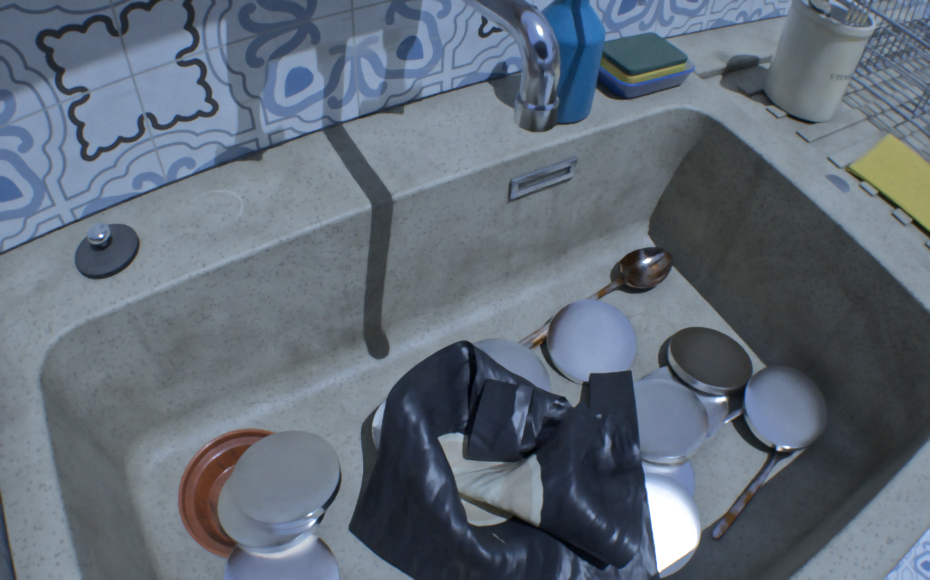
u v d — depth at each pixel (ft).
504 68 2.244
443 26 1.980
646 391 2.136
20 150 1.497
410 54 1.998
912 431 1.772
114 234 1.675
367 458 2.039
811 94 2.193
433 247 2.082
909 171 2.127
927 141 2.324
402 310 2.232
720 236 2.410
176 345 1.774
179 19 1.513
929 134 2.194
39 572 1.113
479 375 2.007
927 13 3.681
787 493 1.980
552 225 2.342
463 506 1.670
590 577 1.742
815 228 1.974
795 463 2.051
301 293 1.909
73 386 1.592
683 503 1.848
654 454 1.954
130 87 1.570
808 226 1.999
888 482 1.322
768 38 2.657
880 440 1.962
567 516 1.667
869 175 2.079
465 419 2.019
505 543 1.662
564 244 2.473
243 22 1.622
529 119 1.141
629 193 2.461
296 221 1.765
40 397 1.387
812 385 2.130
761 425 2.054
